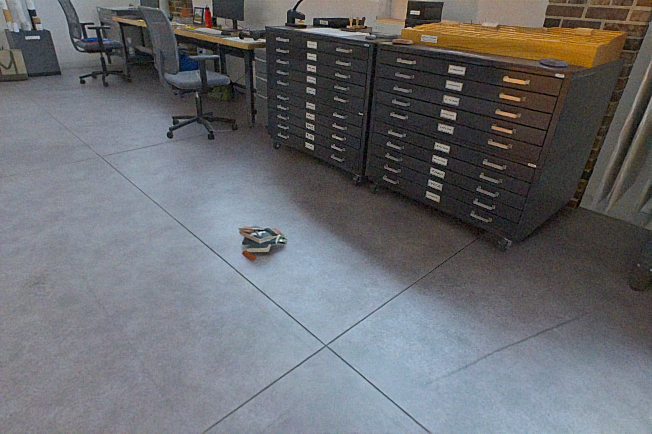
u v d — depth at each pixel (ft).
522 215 6.559
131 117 13.237
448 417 4.304
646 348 5.268
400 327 5.430
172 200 8.331
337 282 6.210
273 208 8.196
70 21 16.099
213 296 5.826
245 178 9.412
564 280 6.471
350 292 6.017
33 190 8.484
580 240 7.562
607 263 6.935
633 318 5.757
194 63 16.523
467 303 5.902
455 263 6.765
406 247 7.132
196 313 5.514
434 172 7.518
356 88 8.266
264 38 12.758
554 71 5.594
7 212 7.661
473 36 6.991
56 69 18.427
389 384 4.637
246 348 5.016
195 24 16.089
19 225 7.279
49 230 7.174
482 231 7.714
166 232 7.262
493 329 5.463
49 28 18.904
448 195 7.455
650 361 5.080
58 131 11.771
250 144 11.428
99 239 6.986
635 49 7.106
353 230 7.567
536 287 6.288
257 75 11.779
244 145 11.338
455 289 6.171
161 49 10.606
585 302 6.021
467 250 7.122
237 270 6.376
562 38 6.408
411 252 7.001
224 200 8.418
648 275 6.116
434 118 7.180
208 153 10.703
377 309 5.738
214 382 4.572
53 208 7.858
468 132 6.789
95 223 7.437
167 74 11.555
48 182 8.839
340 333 5.294
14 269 6.188
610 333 5.481
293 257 6.739
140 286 5.956
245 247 6.942
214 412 4.252
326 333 5.285
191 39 17.502
